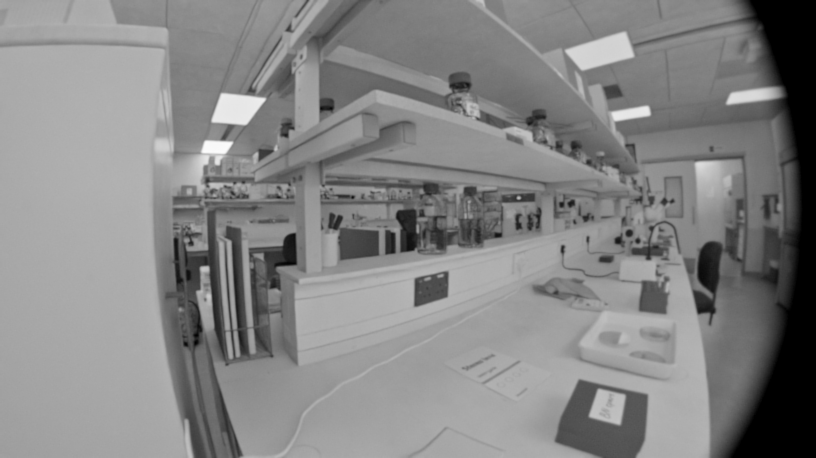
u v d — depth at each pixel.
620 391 0.308
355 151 0.564
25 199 0.216
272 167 0.777
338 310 0.692
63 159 0.240
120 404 0.258
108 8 0.366
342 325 0.697
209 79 2.722
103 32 0.252
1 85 0.190
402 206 5.564
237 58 2.377
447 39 0.673
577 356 0.528
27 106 0.212
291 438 0.388
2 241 0.200
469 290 0.960
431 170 0.917
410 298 0.813
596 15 1.401
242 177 3.506
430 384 0.534
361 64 0.784
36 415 0.197
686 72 1.634
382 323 0.759
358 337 0.720
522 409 0.401
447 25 0.610
